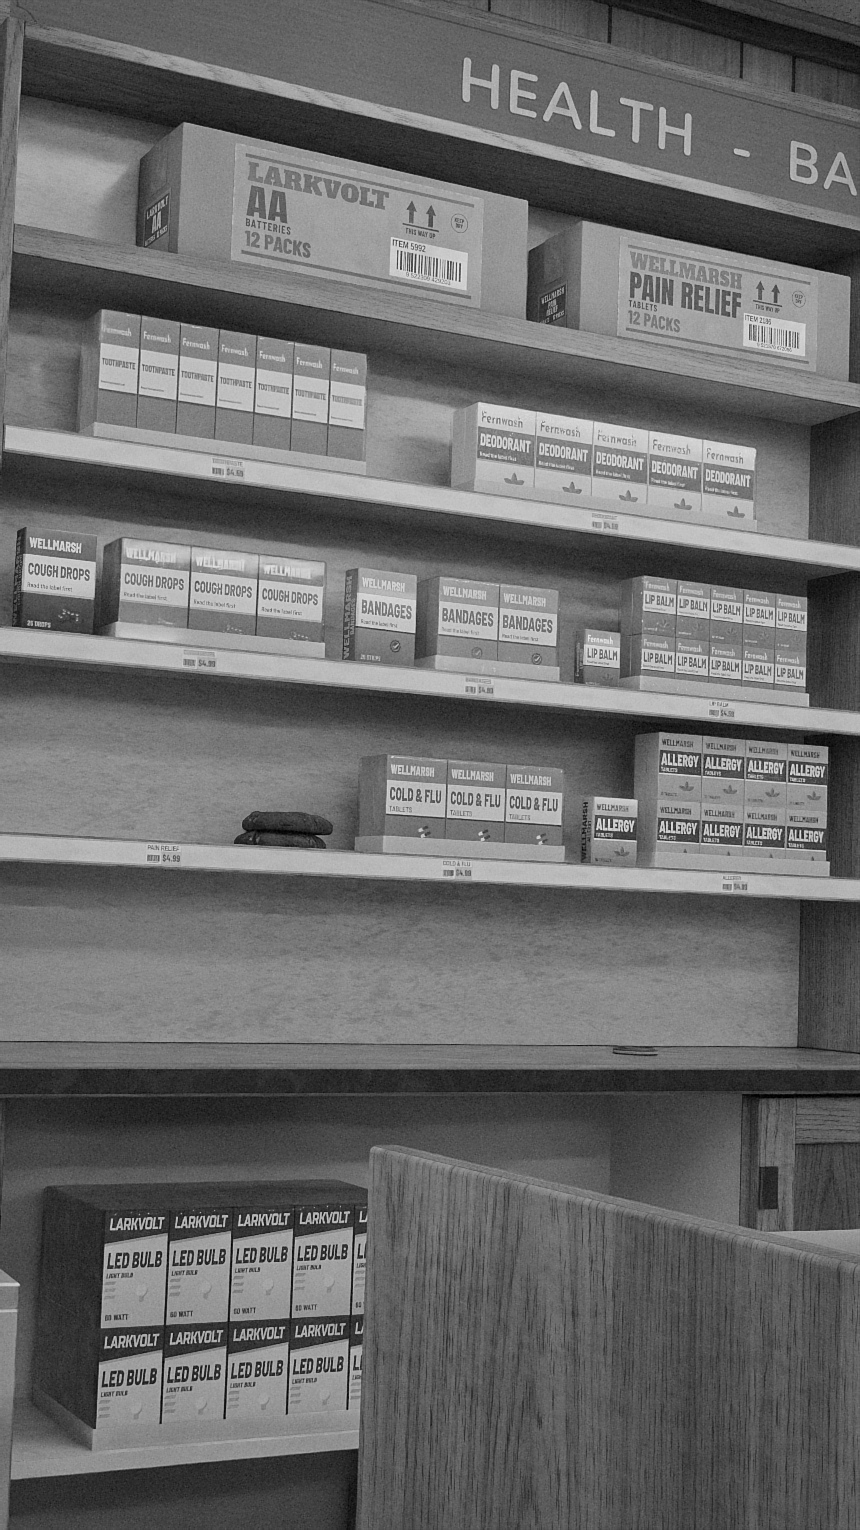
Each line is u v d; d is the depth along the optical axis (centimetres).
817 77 302.7
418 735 266.0
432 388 269.6
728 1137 253.1
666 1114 265.0
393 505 248.1
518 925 271.3
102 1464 214.3
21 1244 239.0
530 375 275.7
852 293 291.2
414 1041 263.5
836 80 304.3
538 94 276.9
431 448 269.1
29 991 241.0
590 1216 90.4
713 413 289.9
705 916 284.8
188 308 251.1
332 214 247.9
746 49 297.1
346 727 261.4
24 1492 237.7
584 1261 90.6
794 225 281.6
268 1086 218.4
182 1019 249.4
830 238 286.3
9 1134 239.0
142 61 236.3
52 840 226.6
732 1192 251.7
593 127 280.7
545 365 270.6
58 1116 241.8
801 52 299.5
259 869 237.6
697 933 284.1
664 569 284.7
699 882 265.3
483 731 270.4
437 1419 101.3
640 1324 86.5
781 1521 77.5
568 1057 247.5
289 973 256.1
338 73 263.4
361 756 262.1
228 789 253.6
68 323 247.4
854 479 288.0
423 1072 226.8
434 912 265.7
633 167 266.5
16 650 225.9
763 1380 79.0
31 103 246.7
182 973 249.7
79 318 248.1
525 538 272.0
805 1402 76.7
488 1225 98.2
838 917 284.7
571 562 277.9
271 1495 251.4
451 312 253.1
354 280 248.8
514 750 272.4
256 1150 252.9
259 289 241.5
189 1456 218.7
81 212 248.9
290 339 260.6
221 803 253.1
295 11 261.1
